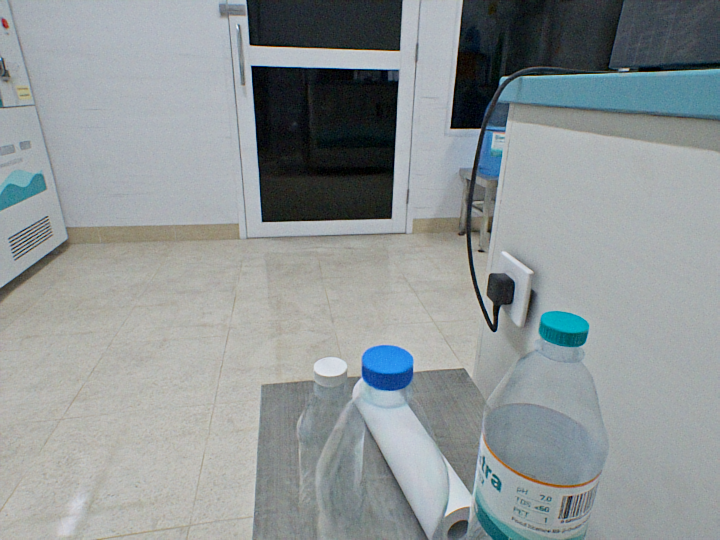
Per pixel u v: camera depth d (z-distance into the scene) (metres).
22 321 1.821
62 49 2.312
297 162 2.698
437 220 2.968
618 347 0.482
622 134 0.464
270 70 2.495
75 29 2.290
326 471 0.604
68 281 2.178
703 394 0.389
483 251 2.661
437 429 0.680
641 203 0.443
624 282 0.469
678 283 0.407
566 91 0.533
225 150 2.602
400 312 1.942
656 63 0.516
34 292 2.063
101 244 2.665
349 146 2.711
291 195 2.765
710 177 0.374
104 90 2.402
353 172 2.773
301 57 2.489
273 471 0.603
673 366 0.417
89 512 1.035
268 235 2.827
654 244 0.430
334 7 2.433
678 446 0.417
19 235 2.098
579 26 2.720
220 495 1.076
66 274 2.256
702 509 0.398
